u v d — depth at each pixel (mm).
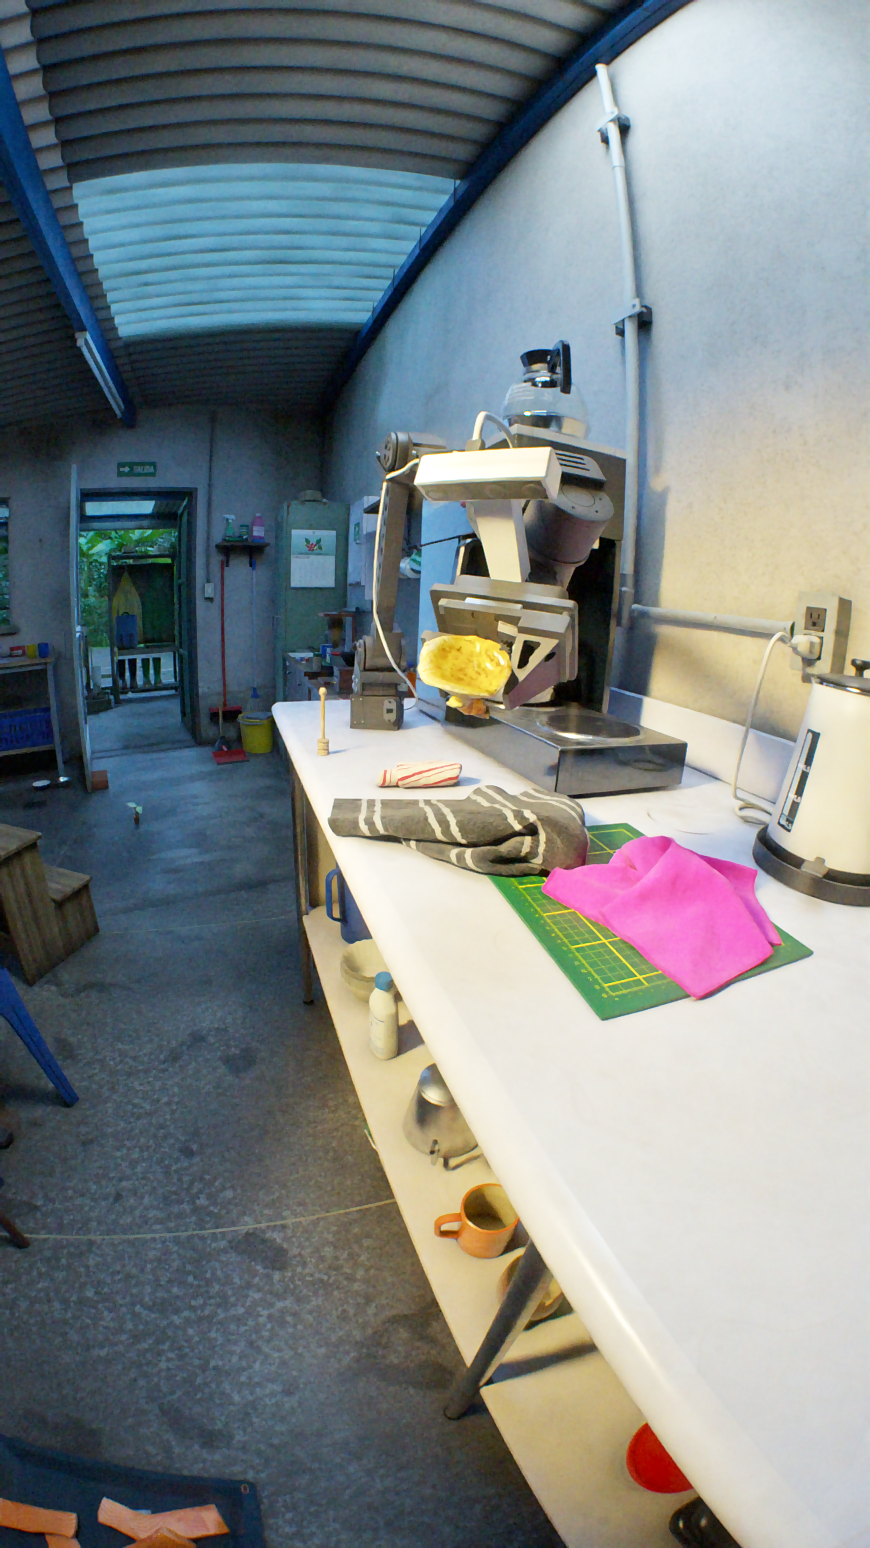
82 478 3279
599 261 897
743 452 722
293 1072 1324
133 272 1587
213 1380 545
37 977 1516
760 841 567
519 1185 228
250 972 1717
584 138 759
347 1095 1263
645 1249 179
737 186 500
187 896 2142
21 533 3174
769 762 758
